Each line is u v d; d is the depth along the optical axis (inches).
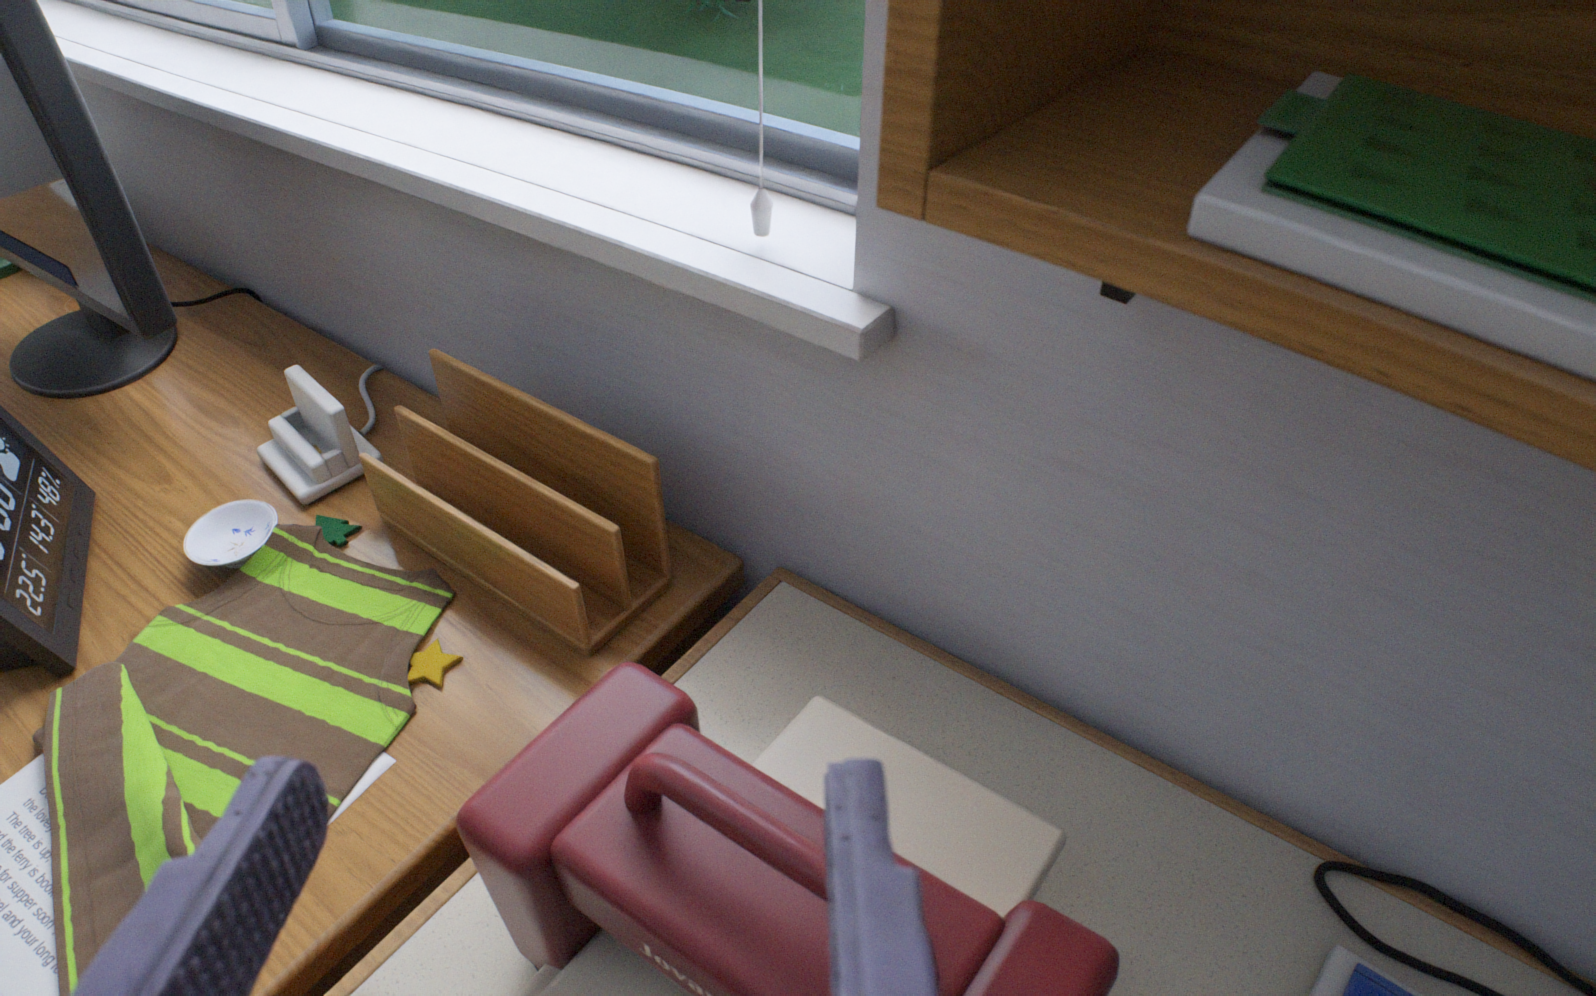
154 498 31.17
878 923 6.37
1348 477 17.80
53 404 35.11
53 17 42.38
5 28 24.09
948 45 9.55
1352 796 22.02
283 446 31.95
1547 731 18.01
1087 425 20.76
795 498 27.84
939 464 23.92
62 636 25.56
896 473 24.95
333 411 30.06
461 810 16.39
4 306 40.74
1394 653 19.26
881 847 7.03
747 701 25.52
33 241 32.16
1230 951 20.68
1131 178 10.44
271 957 20.17
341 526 30.10
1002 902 19.02
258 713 24.77
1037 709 25.55
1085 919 21.28
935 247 20.40
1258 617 20.88
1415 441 16.60
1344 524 18.39
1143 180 10.42
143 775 22.40
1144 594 22.45
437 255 31.48
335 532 29.90
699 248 23.68
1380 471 17.33
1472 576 17.30
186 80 34.64
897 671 26.38
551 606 26.32
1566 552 15.93
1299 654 20.75
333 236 34.93
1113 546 22.20
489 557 26.95
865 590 28.37
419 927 20.61
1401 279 8.37
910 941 6.24
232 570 28.82
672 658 30.32
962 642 27.19
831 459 26.06
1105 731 25.85
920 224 20.28
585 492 28.44
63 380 35.60
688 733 17.67
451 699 25.66
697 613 28.82
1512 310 7.93
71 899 20.61
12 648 25.11
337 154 29.08
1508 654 17.67
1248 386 18.03
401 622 27.35
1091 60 12.84
